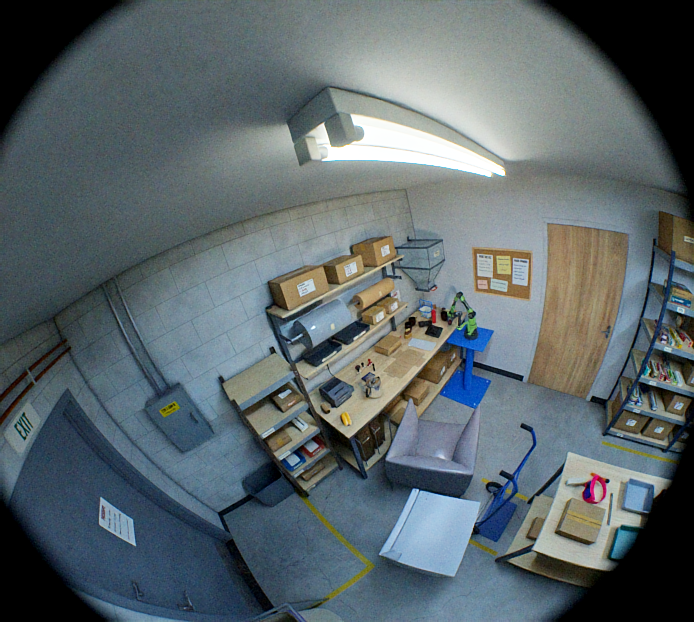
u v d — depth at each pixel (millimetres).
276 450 1660
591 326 1345
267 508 1814
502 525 996
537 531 654
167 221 590
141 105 97
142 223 460
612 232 862
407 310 2989
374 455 2075
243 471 1842
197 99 136
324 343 2096
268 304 1786
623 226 725
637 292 753
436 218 2495
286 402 1642
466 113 285
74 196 142
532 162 742
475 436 1376
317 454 1908
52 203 111
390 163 806
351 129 221
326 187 1177
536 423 1711
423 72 161
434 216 2503
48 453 327
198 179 381
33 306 315
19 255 107
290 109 234
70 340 829
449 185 2141
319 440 2009
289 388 1782
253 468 1911
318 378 2234
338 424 1729
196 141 226
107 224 309
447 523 809
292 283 1554
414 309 3098
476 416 1536
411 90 214
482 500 1317
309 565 1183
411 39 99
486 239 2109
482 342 2159
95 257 448
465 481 1167
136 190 265
